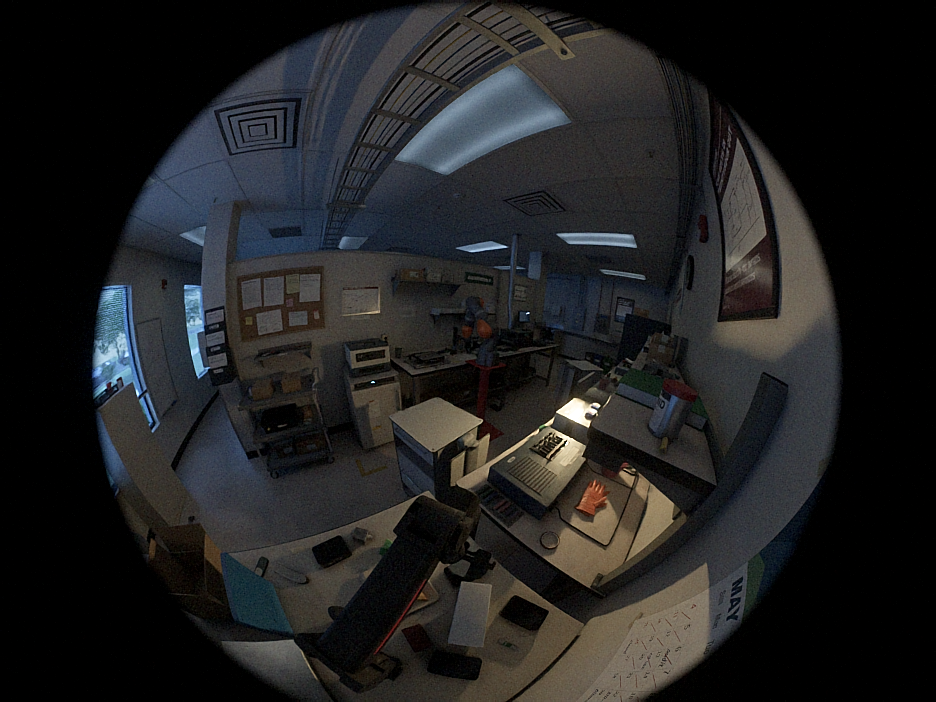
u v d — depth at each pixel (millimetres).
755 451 91
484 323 2068
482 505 695
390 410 2063
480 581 407
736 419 198
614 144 502
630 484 725
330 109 298
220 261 787
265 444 1582
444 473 1165
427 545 170
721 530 94
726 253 270
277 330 1484
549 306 6481
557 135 606
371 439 2002
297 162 632
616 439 308
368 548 464
